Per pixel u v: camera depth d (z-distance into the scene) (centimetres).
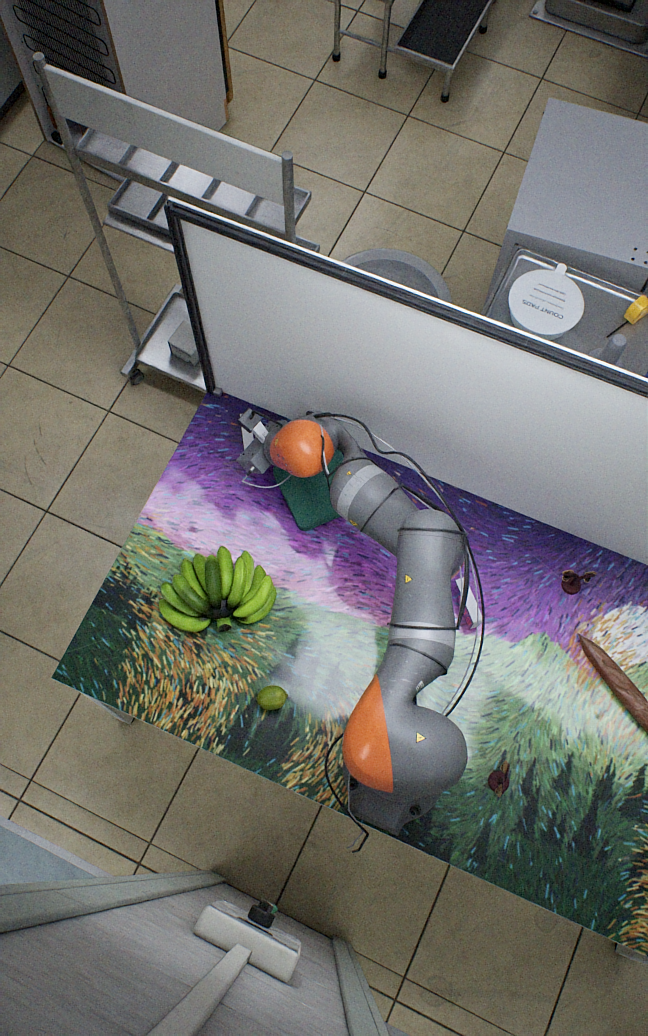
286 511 231.2
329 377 210.4
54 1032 59.6
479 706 214.9
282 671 217.4
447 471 227.9
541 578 225.7
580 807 207.4
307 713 214.1
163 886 163.4
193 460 235.8
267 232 220.2
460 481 229.9
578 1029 255.7
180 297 319.8
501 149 360.0
